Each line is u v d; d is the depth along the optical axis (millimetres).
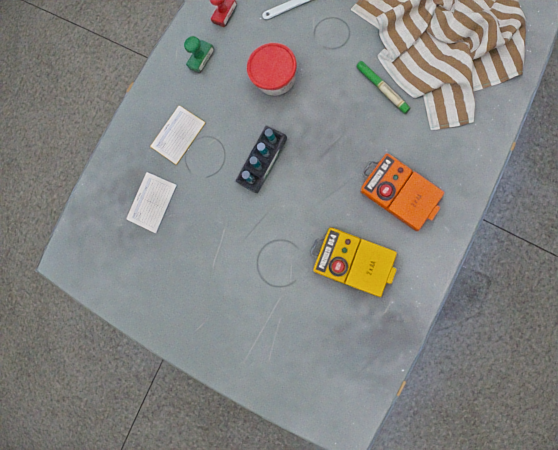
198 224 917
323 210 916
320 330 873
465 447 1601
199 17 1006
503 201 1774
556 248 1734
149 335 877
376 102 956
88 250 912
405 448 1608
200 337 875
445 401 1638
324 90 963
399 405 1640
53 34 1978
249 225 914
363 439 831
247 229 913
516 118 942
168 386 1670
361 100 957
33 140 1877
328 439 832
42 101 1912
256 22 999
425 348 1678
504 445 1596
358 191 922
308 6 1003
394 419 1631
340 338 869
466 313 1698
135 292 894
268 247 905
